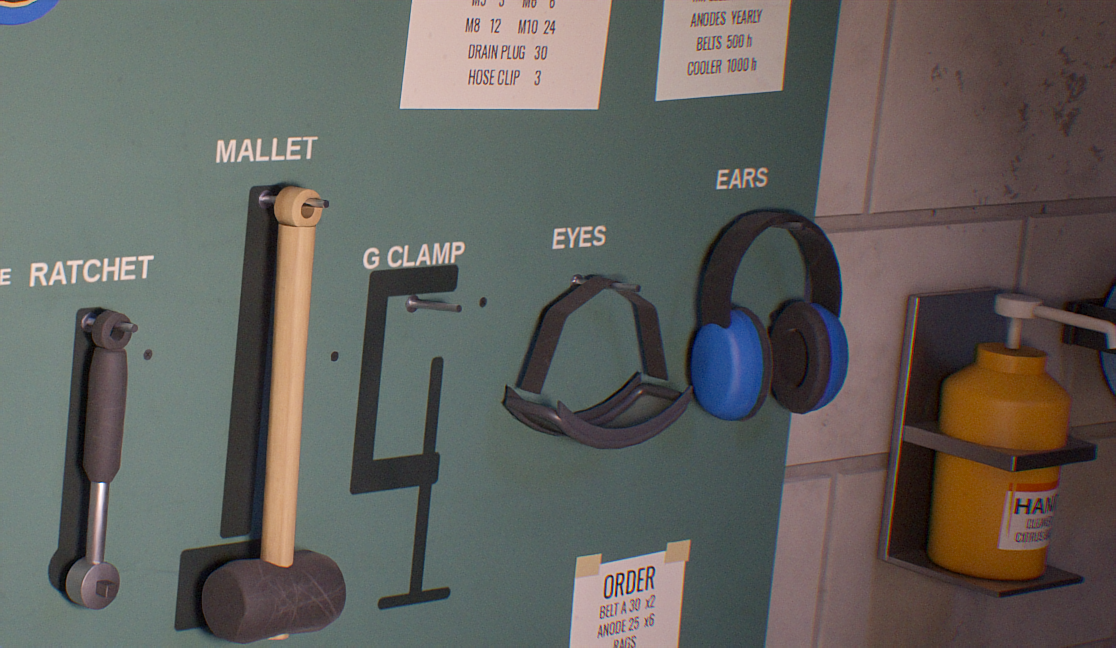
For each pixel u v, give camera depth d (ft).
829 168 8.940
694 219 8.509
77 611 7.375
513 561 8.306
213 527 7.600
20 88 6.981
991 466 9.143
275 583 7.447
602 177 8.246
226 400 7.549
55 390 7.207
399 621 8.073
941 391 9.291
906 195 9.186
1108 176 9.799
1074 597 10.112
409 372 7.927
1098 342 9.716
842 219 9.040
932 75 9.154
